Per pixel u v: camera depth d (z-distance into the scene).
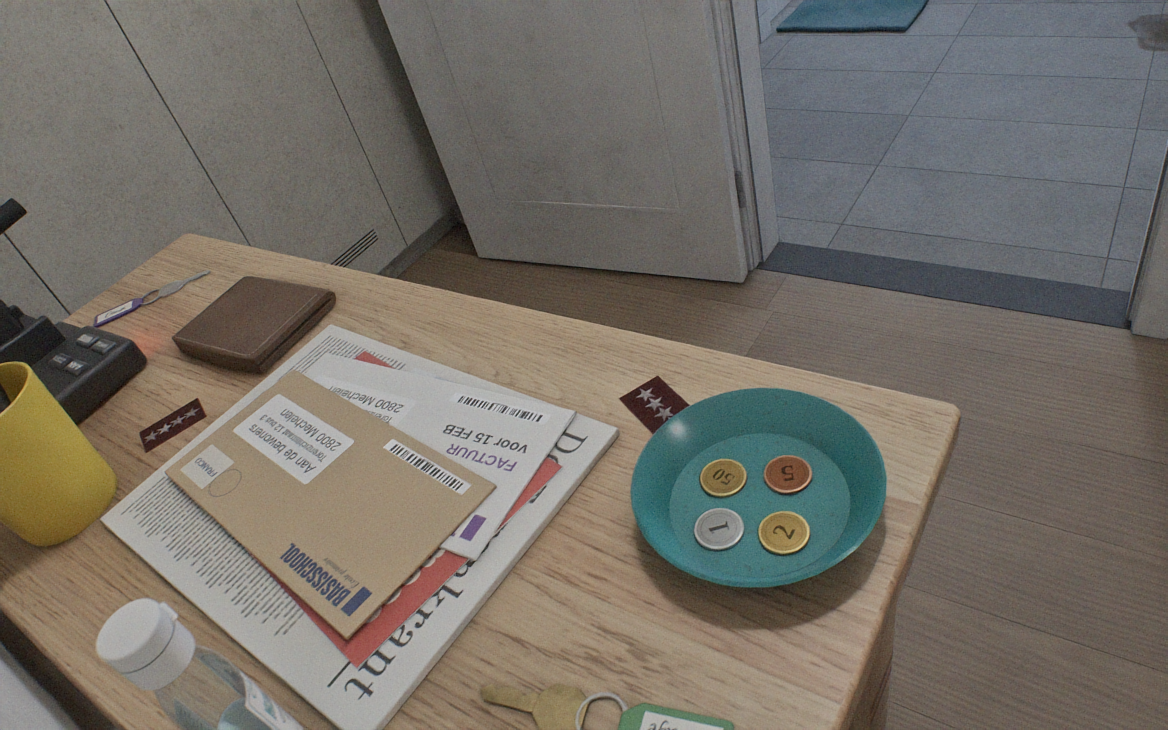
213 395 0.587
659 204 1.847
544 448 0.451
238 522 0.460
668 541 0.379
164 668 0.285
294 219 1.933
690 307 1.887
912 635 1.169
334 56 1.930
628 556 0.395
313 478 0.474
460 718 0.350
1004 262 1.746
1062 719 1.031
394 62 2.085
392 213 2.192
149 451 0.553
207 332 0.625
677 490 0.413
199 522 0.477
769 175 1.868
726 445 0.428
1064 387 1.447
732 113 1.674
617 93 1.691
